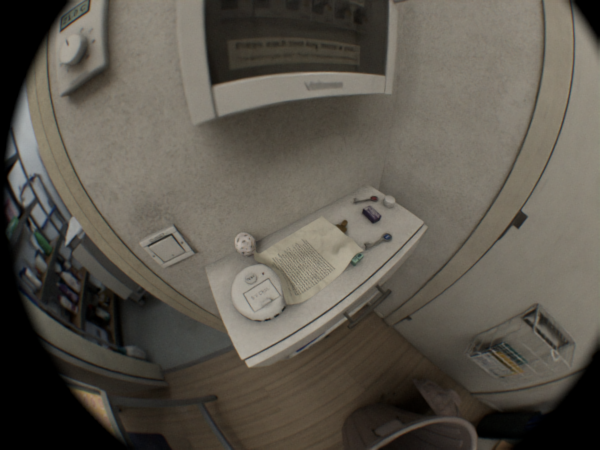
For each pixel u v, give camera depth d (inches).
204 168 9.56
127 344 20.03
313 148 14.26
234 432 12.08
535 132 6.57
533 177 7.79
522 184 8.90
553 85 3.47
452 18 7.77
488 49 7.07
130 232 7.41
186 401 11.14
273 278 11.41
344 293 11.90
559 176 5.56
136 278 8.46
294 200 16.01
